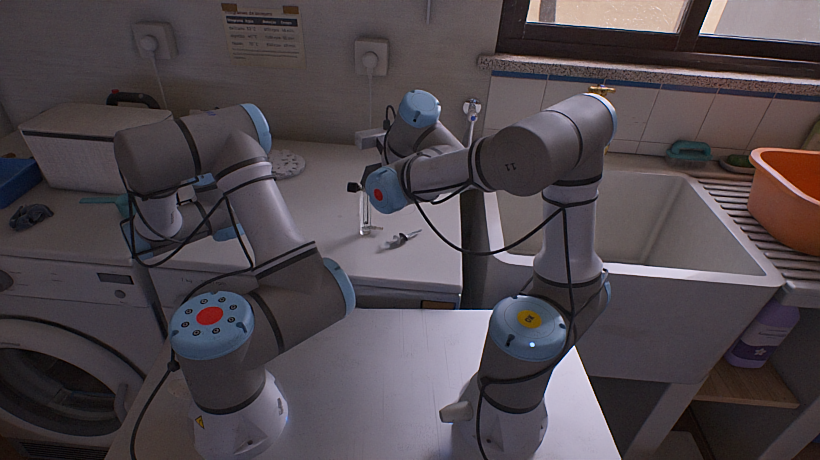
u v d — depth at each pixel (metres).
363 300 0.860
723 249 1.025
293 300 0.558
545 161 0.433
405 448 0.609
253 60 1.232
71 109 0.999
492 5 1.116
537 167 0.437
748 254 0.947
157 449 0.588
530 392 0.545
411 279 0.832
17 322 0.943
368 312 0.807
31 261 0.853
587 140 0.482
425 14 1.138
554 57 1.211
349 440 0.614
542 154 0.431
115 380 0.994
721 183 1.209
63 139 0.921
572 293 0.550
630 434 1.300
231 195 0.579
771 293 0.873
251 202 0.574
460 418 0.600
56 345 0.940
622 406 1.363
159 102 1.323
